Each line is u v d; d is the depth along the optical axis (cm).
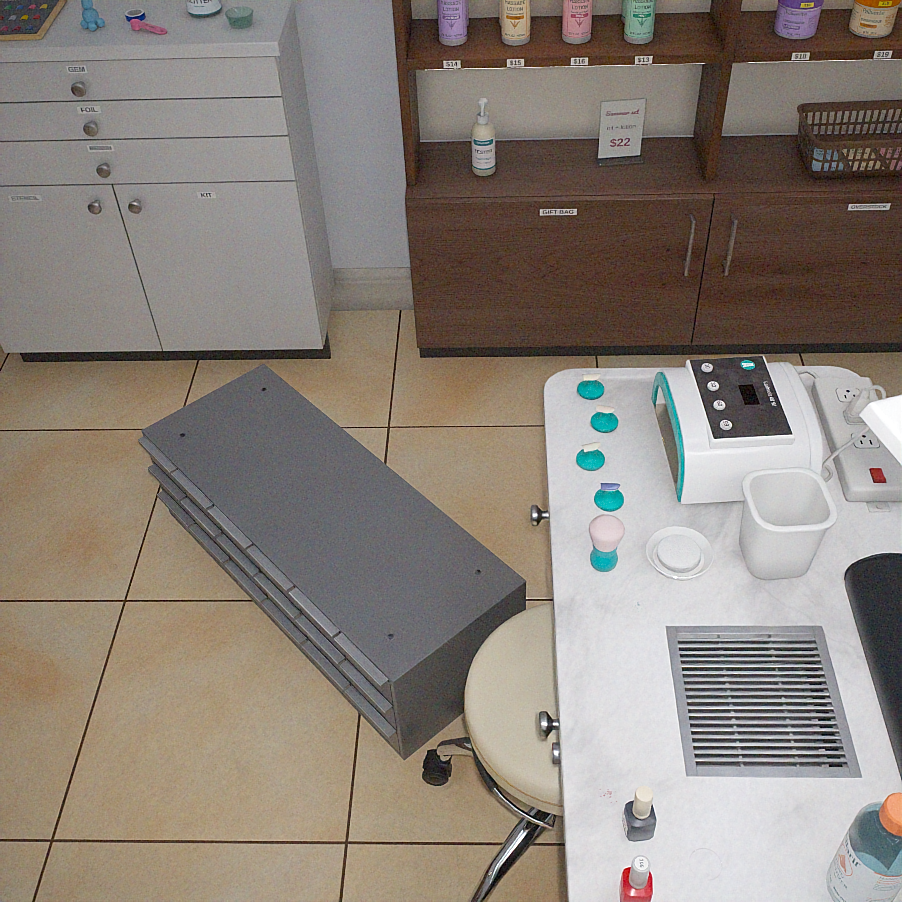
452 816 189.9
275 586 205.6
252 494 210.8
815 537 124.0
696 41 224.2
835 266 248.5
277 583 196.6
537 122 254.5
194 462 217.7
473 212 240.3
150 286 257.3
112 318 264.7
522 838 167.6
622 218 240.5
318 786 194.9
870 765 112.6
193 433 223.9
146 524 242.2
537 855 184.3
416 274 252.9
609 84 247.2
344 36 241.8
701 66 243.6
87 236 247.4
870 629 121.3
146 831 189.9
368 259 285.6
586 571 132.4
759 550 126.5
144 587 229.2
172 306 261.5
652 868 105.6
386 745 200.4
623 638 125.1
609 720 117.5
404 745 194.6
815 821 108.4
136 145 230.2
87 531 241.3
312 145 256.5
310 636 197.7
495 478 248.7
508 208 239.3
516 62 222.4
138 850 187.4
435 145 256.6
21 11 225.3
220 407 229.4
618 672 121.8
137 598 227.2
